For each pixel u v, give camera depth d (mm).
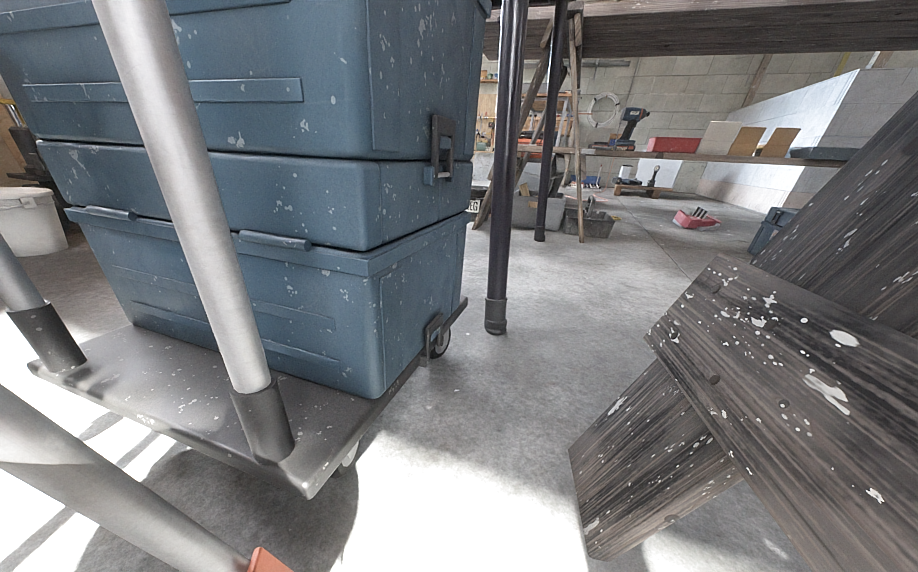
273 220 262
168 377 347
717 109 4480
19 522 343
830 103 2559
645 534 302
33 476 136
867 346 177
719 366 259
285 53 197
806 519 171
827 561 157
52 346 334
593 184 5405
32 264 1013
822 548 161
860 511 154
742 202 3517
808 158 1699
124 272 378
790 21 1291
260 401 227
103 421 470
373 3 188
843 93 2448
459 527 360
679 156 1888
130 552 323
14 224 1018
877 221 217
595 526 348
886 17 1217
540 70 1381
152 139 145
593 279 1141
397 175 260
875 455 157
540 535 357
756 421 215
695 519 381
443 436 475
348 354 305
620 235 1860
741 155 1859
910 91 2313
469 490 401
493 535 354
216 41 210
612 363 669
